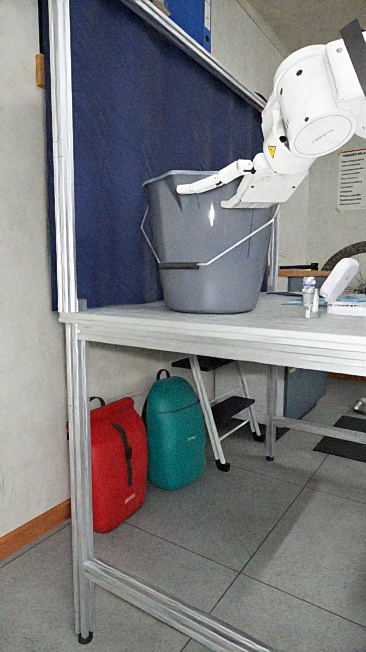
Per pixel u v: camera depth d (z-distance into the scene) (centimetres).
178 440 167.4
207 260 82.9
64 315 91.7
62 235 89.0
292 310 98.2
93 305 103.4
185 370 213.2
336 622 107.4
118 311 93.7
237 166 58.7
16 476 134.0
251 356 68.6
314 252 356.7
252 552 134.2
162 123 123.4
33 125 130.3
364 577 123.3
